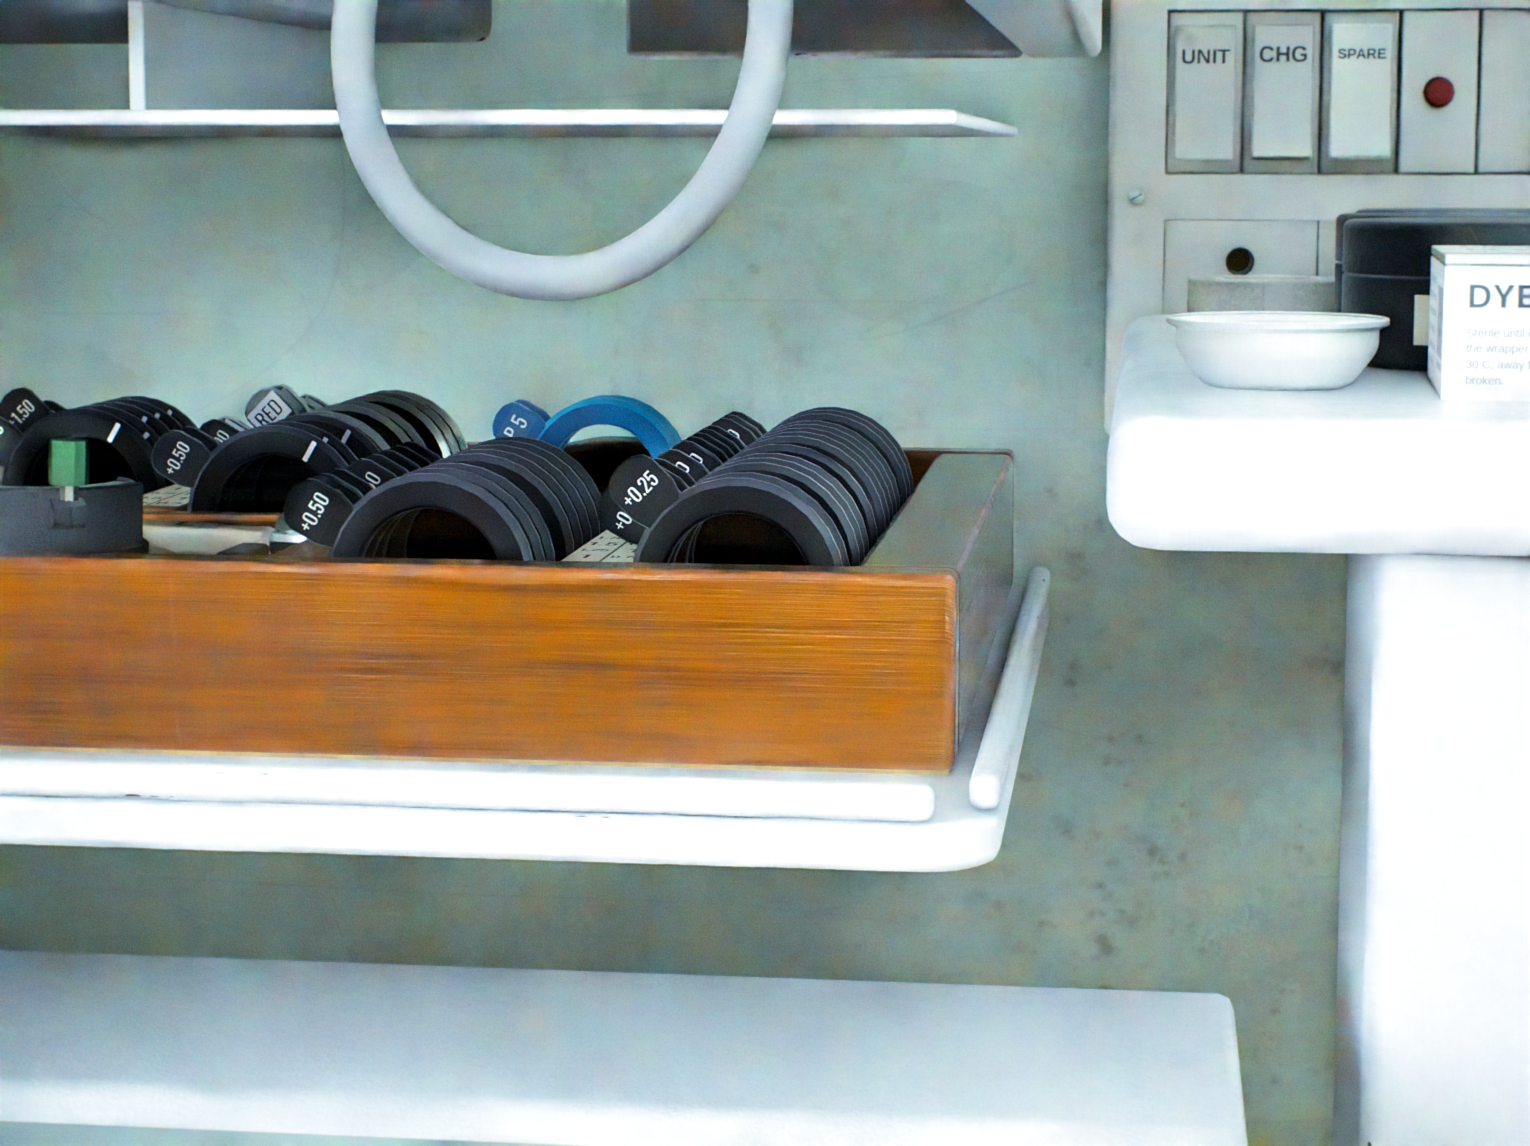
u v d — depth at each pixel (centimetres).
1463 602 55.3
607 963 103.7
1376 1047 56.6
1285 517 54.1
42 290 103.2
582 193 100.4
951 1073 52.7
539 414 70.3
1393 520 53.9
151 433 66.9
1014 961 101.8
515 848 47.3
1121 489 54.8
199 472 62.2
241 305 102.3
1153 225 95.6
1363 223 67.5
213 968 59.5
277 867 104.7
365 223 101.4
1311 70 94.3
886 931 102.3
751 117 47.3
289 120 50.6
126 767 48.1
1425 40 94.0
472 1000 57.2
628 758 50.8
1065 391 99.2
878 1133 50.0
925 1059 53.5
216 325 102.5
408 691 51.1
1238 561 99.2
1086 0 63.6
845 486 57.7
